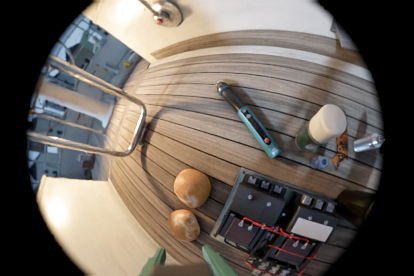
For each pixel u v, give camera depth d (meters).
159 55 0.518
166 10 0.221
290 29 0.180
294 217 0.139
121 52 1.246
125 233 0.330
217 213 0.271
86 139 1.243
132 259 0.233
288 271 0.122
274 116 0.256
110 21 0.260
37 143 0.713
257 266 0.158
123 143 0.561
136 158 0.470
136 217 0.413
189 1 0.192
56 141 0.178
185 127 0.372
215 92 0.347
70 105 0.510
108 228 0.302
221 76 0.350
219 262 0.076
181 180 0.274
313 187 0.182
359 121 0.138
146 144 0.450
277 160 0.236
